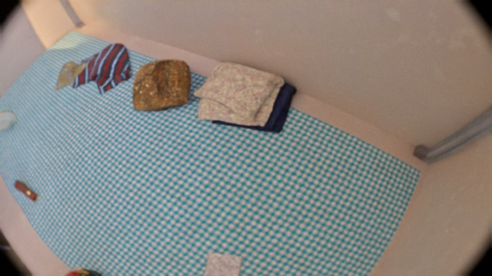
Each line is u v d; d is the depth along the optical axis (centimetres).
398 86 38.1
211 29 51.7
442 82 30.3
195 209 45.0
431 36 24.7
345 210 43.8
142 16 58.5
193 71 62.2
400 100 40.8
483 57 20.4
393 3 23.9
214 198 46.0
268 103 50.7
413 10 22.9
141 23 62.5
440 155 42.2
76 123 55.5
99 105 58.0
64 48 74.1
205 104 52.6
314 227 42.6
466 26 18.7
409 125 45.0
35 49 70.4
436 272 21.0
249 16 42.2
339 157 49.3
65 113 57.4
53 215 43.4
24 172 48.8
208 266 38.9
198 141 52.0
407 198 43.9
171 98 51.4
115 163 49.9
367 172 47.4
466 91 27.8
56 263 37.5
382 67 36.7
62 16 71.6
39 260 37.1
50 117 57.0
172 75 51.4
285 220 43.6
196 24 52.3
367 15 28.8
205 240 42.0
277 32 43.0
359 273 36.9
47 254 38.4
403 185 45.4
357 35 33.6
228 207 45.1
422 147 47.0
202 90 53.6
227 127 53.4
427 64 29.6
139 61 65.1
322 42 39.5
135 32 69.6
